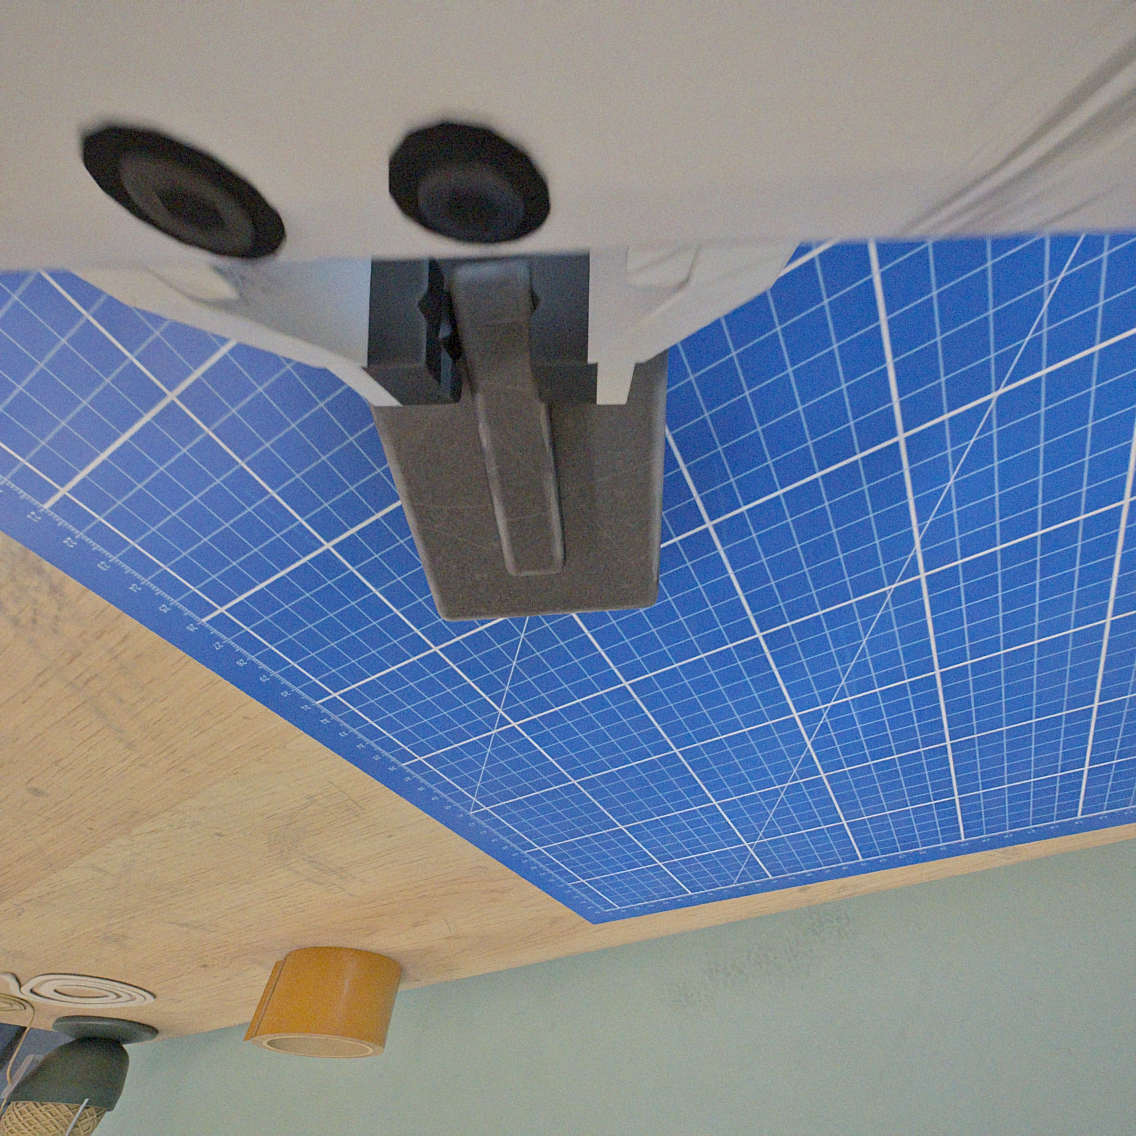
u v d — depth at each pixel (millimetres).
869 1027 252
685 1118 270
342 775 205
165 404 106
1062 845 236
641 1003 322
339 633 149
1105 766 188
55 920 321
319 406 106
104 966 386
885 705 167
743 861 245
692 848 237
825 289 91
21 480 118
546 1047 338
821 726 175
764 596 138
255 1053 498
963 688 161
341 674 161
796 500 119
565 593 110
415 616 144
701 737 180
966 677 158
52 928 331
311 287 54
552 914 302
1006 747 181
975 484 115
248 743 191
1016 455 111
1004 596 137
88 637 156
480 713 173
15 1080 458
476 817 220
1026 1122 206
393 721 176
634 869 253
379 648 153
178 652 160
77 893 291
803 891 275
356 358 59
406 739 183
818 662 154
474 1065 358
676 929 316
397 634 149
